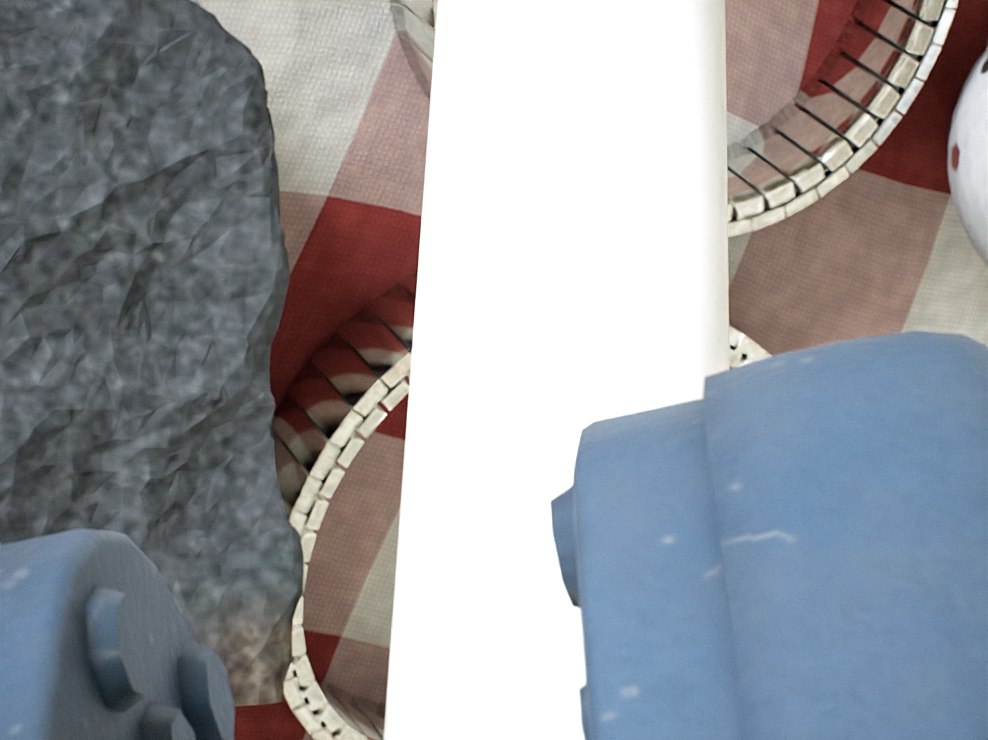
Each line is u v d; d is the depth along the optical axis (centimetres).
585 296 8.6
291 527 29.1
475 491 8.3
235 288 28.7
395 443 34.5
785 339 36.2
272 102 31.8
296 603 29.1
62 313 27.9
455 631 8.0
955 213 36.5
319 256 32.9
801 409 6.3
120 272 28.1
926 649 5.7
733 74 34.2
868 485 6.0
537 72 9.2
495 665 7.9
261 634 28.8
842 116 33.8
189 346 28.6
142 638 6.8
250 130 28.6
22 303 27.6
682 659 5.9
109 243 28.0
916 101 35.5
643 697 5.8
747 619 5.8
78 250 27.8
